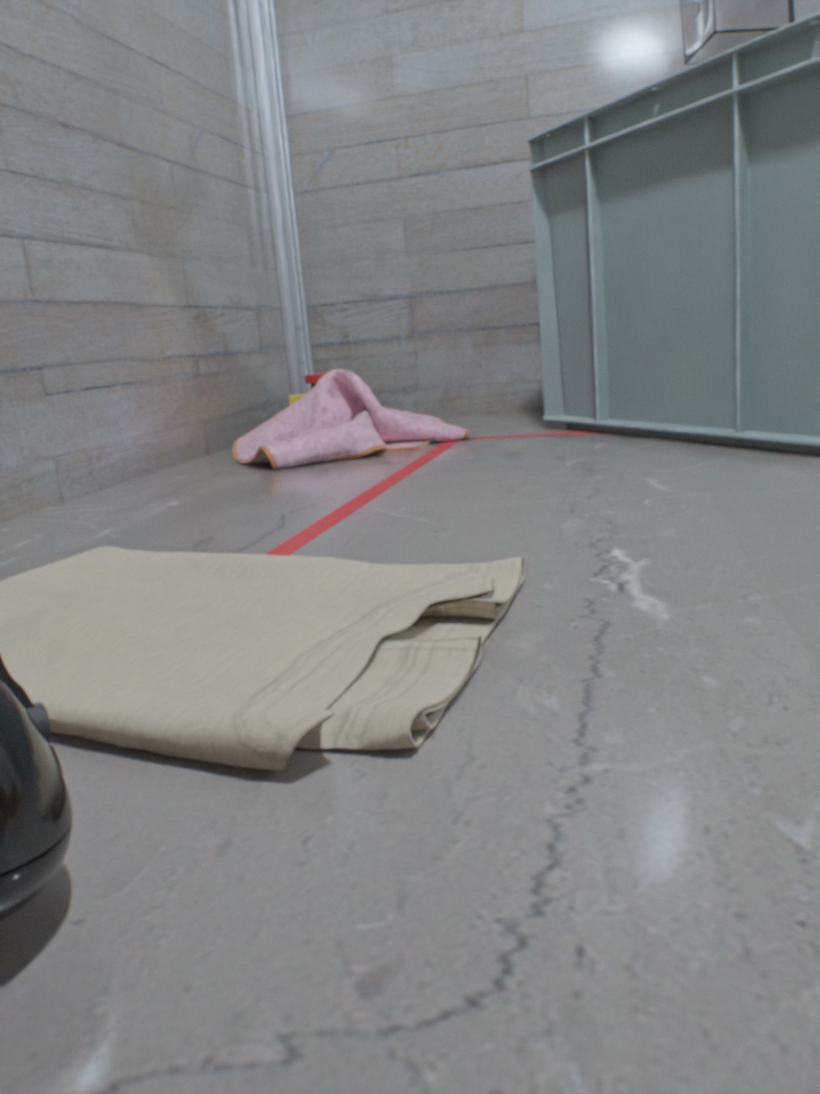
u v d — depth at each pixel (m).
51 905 0.174
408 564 0.391
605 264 0.810
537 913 0.160
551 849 0.180
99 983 0.151
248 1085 0.126
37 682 0.274
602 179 0.787
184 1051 0.134
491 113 1.060
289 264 1.157
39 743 0.168
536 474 0.647
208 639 0.303
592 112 0.760
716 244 0.678
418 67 1.068
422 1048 0.131
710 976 0.140
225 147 1.017
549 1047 0.129
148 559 0.424
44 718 0.178
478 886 0.170
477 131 1.071
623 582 0.361
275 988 0.146
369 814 0.200
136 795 0.218
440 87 1.068
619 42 0.998
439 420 1.034
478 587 0.339
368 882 0.174
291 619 0.321
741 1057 0.123
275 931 0.162
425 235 1.126
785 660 0.265
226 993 0.146
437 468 0.720
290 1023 0.138
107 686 0.264
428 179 1.104
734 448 0.690
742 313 0.657
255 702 0.246
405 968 0.149
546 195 0.874
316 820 0.200
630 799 0.196
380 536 0.487
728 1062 0.122
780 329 0.638
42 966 0.156
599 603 0.337
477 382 1.162
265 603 0.342
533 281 1.105
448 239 1.119
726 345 0.691
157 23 0.866
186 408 0.926
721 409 0.712
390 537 0.482
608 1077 0.122
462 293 1.134
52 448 0.708
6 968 0.156
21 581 0.393
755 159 0.624
